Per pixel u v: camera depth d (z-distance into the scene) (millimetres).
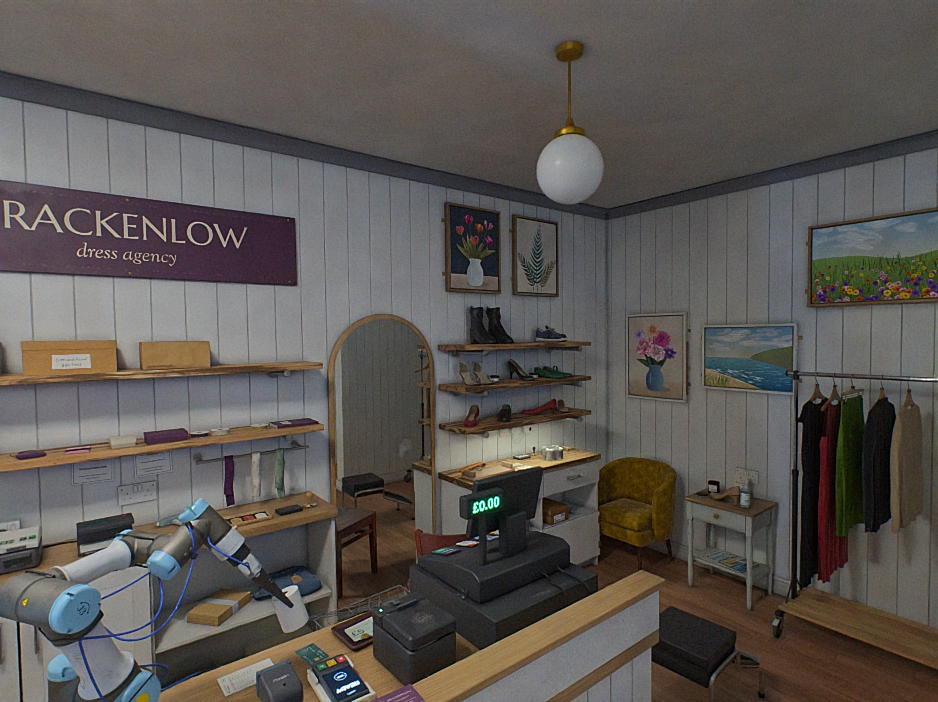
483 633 1346
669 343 3979
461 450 3512
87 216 2206
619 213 4314
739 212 3567
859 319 3049
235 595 2461
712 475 3778
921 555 2861
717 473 3748
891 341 2934
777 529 3441
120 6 1622
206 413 2529
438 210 3354
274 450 2604
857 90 2254
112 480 2299
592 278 4335
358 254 3012
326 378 2907
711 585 3563
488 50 1899
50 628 852
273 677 987
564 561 1599
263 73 2045
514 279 3750
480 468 3360
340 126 2572
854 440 2823
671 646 2186
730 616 3173
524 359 3869
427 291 3314
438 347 3362
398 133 2670
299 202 2793
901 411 2543
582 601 1322
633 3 1638
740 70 2068
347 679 1188
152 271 2358
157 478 2411
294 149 2752
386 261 3126
